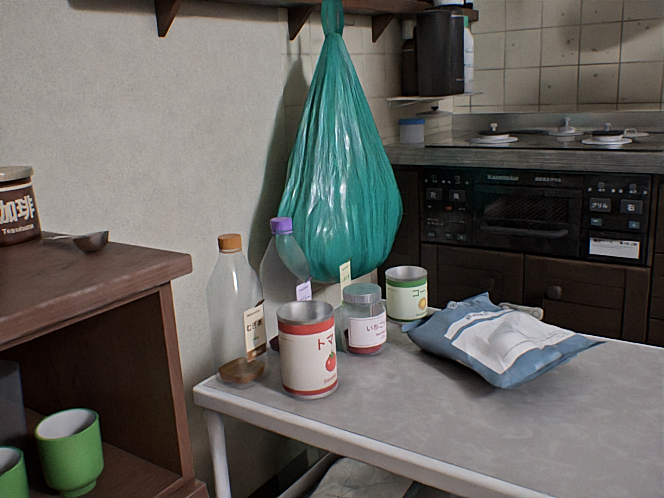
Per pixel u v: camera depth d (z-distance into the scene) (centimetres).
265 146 144.3
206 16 125.7
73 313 56.2
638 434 70.9
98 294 58.2
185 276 128.1
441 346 88.8
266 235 147.8
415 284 103.2
